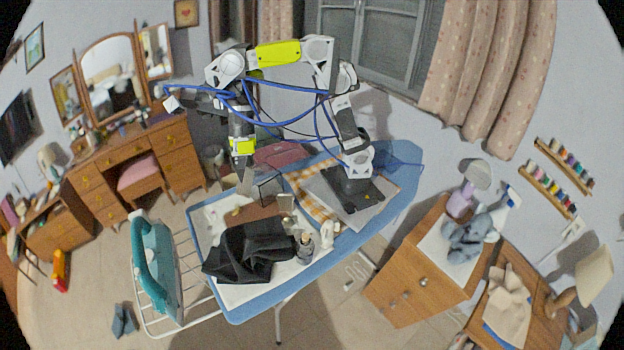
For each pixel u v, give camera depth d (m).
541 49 0.237
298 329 0.960
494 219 0.589
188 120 1.582
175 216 1.452
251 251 0.402
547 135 0.371
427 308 0.655
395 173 0.691
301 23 1.356
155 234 0.391
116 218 1.113
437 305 0.603
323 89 0.352
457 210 0.700
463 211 0.688
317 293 1.139
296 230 0.499
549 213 0.425
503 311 0.362
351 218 0.515
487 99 0.459
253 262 0.387
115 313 0.677
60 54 0.406
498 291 0.400
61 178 0.761
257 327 0.944
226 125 1.870
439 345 0.827
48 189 0.660
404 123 0.937
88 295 0.703
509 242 0.617
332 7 0.973
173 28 1.033
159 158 1.189
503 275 0.460
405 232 1.192
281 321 0.989
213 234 0.466
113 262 1.006
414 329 0.940
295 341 0.903
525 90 0.349
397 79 0.900
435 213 0.739
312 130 1.625
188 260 1.195
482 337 0.326
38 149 0.521
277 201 0.560
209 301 1.013
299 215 0.534
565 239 0.347
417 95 0.840
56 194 0.654
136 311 0.810
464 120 0.646
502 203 0.625
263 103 1.991
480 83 0.499
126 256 1.084
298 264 0.431
